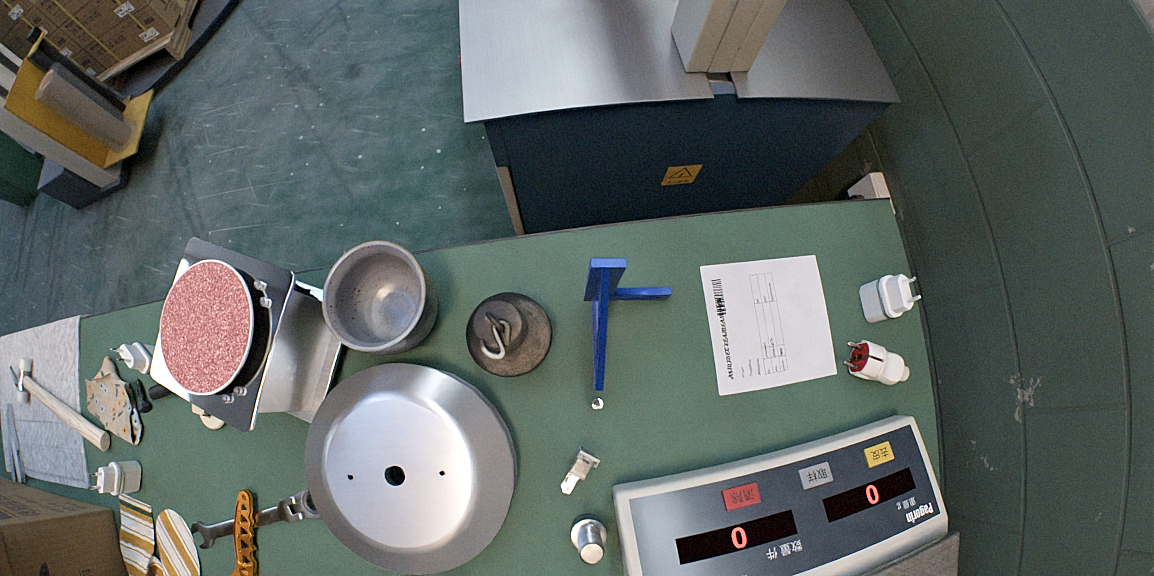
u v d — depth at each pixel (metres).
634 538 0.325
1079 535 0.283
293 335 0.327
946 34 0.472
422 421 0.345
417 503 0.331
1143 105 0.176
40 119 0.820
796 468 0.344
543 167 0.681
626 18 0.547
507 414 0.399
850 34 0.555
